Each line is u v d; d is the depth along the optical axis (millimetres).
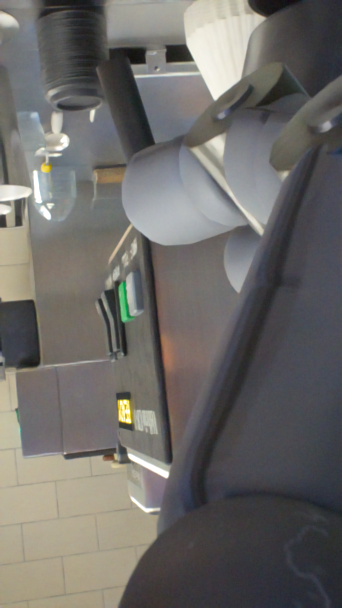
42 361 2106
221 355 51
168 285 482
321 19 575
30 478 2618
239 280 108
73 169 2017
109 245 2157
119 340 600
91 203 2161
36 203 2142
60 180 2106
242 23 1173
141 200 97
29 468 2621
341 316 50
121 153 1925
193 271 484
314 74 563
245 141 79
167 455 478
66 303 2127
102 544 2628
